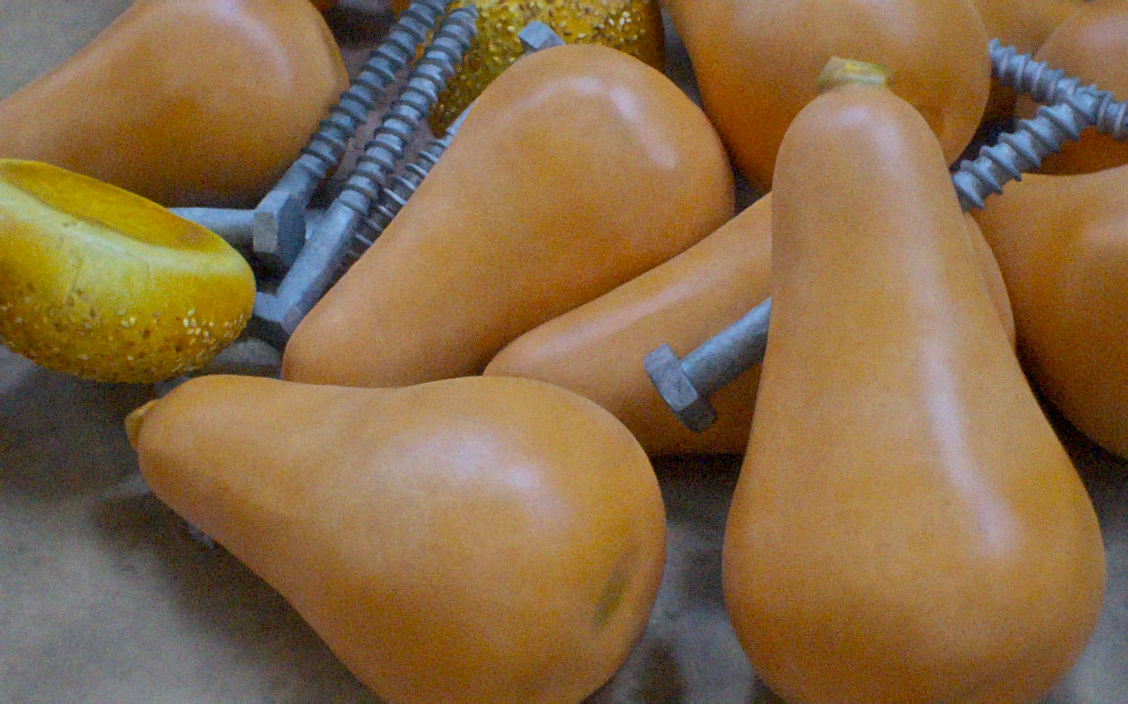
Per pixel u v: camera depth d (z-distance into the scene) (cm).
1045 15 48.5
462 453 30.2
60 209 37.5
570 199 38.9
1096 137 42.4
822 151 31.9
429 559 29.6
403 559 29.7
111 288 36.4
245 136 44.5
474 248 39.1
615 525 30.9
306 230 44.8
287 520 32.2
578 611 30.4
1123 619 35.7
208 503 34.4
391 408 31.9
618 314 38.0
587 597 30.5
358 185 43.1
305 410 33.8
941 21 39.2
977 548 29.2
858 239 31.3
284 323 41.2
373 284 39.3
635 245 39.3
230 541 34.2
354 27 57.3
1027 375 42.1
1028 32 48.0
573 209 38.9
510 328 39.7
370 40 56.5
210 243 39.7
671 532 38.1
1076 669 34.7
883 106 32.1
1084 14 43.6
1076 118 34.3
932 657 29.2
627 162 38.9
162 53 44.4
